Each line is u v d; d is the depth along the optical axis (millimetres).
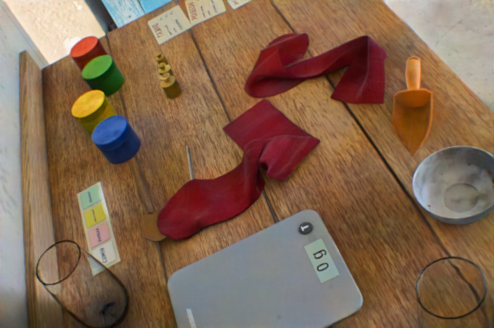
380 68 928
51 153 1120
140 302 828
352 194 819
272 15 1152
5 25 1300
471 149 750
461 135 816
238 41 1135
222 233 855
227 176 919
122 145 1004
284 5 1160
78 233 957
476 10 2254
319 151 890
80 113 1076
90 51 1207
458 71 2086
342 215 803
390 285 714
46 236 949
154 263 864
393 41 986
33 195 976
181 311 773
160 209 928
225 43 1146
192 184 901
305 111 953
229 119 1008
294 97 982
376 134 872
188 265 817
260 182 888
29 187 979
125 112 1128
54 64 1331
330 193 834
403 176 808
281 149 902
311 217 796
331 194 832
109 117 1035
